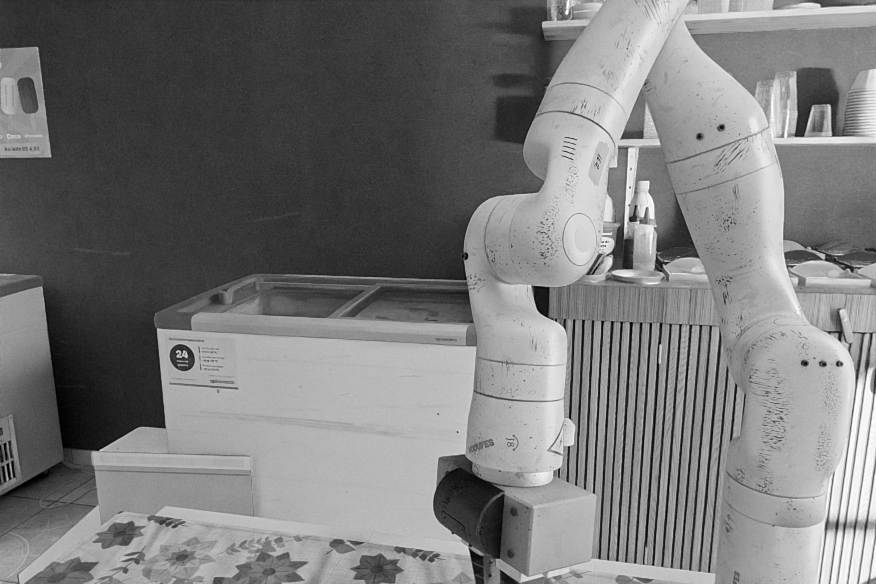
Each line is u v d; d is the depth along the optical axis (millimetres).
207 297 2011
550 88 504
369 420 1731
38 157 2578
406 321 1744
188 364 1815
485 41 2133
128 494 1792
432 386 1673
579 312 1669
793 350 568
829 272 1637
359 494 1782
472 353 1633
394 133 2257
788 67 1964
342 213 2356
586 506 456
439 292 2212
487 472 473
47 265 2670
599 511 1780
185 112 2407
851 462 1615
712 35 1990
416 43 2181
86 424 2789
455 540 1748
